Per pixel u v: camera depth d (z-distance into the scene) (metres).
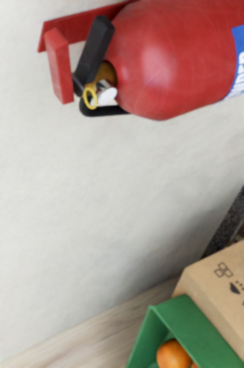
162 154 1.520
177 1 1.034
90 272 1.766
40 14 1.010
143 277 1.995
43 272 1.619
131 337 1.991
